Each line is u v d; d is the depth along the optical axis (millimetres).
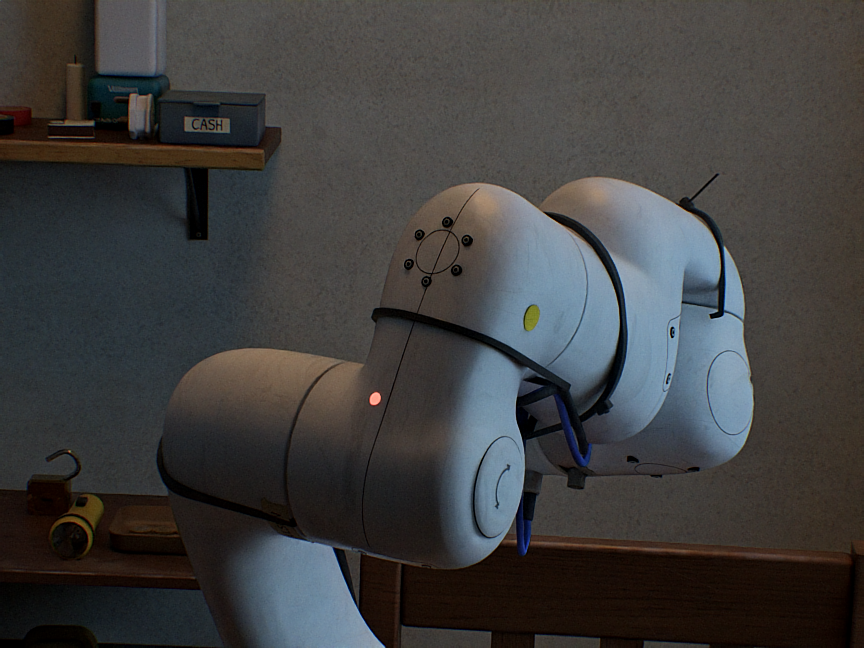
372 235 2659
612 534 2742
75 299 2685
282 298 2680
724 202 2641
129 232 2664
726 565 1655
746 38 2595
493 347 907
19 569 2447
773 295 2667
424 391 901
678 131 2622
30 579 2446
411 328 910
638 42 2599
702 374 1101
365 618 1674
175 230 2663
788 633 1663
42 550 2512
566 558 1663
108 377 2707
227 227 2660
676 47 2599
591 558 1661
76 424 2722
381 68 2612
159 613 2778
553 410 1013
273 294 2679
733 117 2617
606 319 979
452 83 2614
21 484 2742
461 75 2612
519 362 923
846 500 2725
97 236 2666
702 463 1119
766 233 2649
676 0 2586
